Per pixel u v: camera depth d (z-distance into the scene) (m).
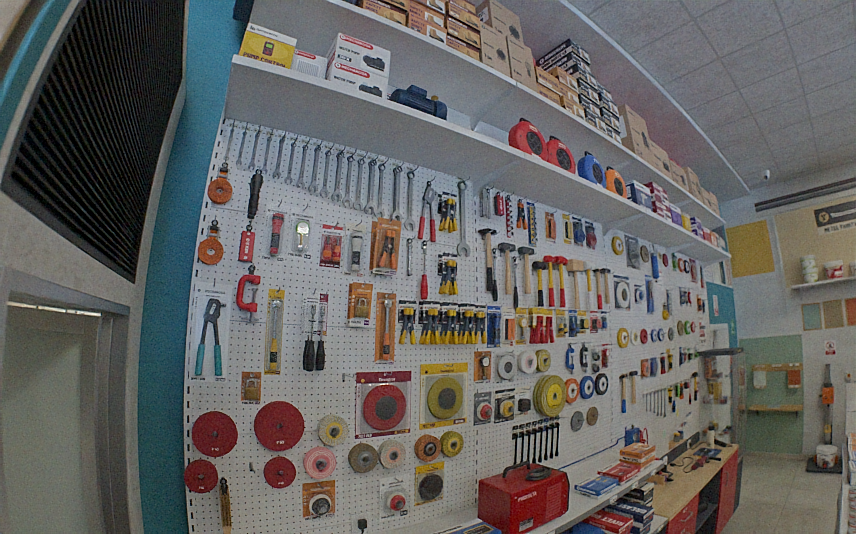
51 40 0.259
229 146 1.266
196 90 1.314
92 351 0.688
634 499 1.840
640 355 2.618
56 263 0.394
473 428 1.653
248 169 1.311
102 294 0.631
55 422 0.615
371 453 1.327
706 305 3.742
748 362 4.559
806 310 3.908
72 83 0.350
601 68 2.629
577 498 1.573
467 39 1.624
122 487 0.757
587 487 1.594
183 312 1.179
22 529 0.499
